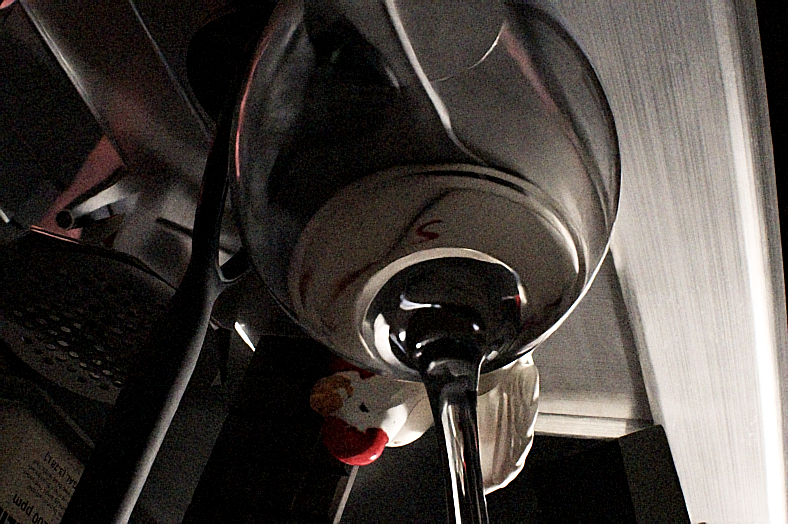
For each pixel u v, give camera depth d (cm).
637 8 40.5
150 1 49.7
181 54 51.9
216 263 44.9
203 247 44.3
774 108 159.2
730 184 46.1
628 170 47.3
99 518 38.2
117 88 55.3
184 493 104.0
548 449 119.2
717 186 46.4
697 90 42.7
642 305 54.3
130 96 55.5
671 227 49.3
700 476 65.6
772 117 160.6
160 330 42.6
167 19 50.3
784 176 169.1
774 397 57.6
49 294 58.3
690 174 46.4
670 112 44.0
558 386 64.9
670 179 47.0
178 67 52.7
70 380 63.5
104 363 61.8
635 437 11.7
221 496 62.3
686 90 42.9
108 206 55.6
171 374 41.8
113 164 59.9
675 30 40.7
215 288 45.0
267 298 66.6
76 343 61.0
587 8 41.2
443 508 118.9
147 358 41.9
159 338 42.4
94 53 53.6
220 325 58.3
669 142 45.3
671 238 49.9
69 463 84.7
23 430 80.2
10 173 64.2
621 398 64.0
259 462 63.3
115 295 57.2
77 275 56.6
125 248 56.0
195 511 62.0
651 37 41.4
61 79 56.0
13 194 65.9
